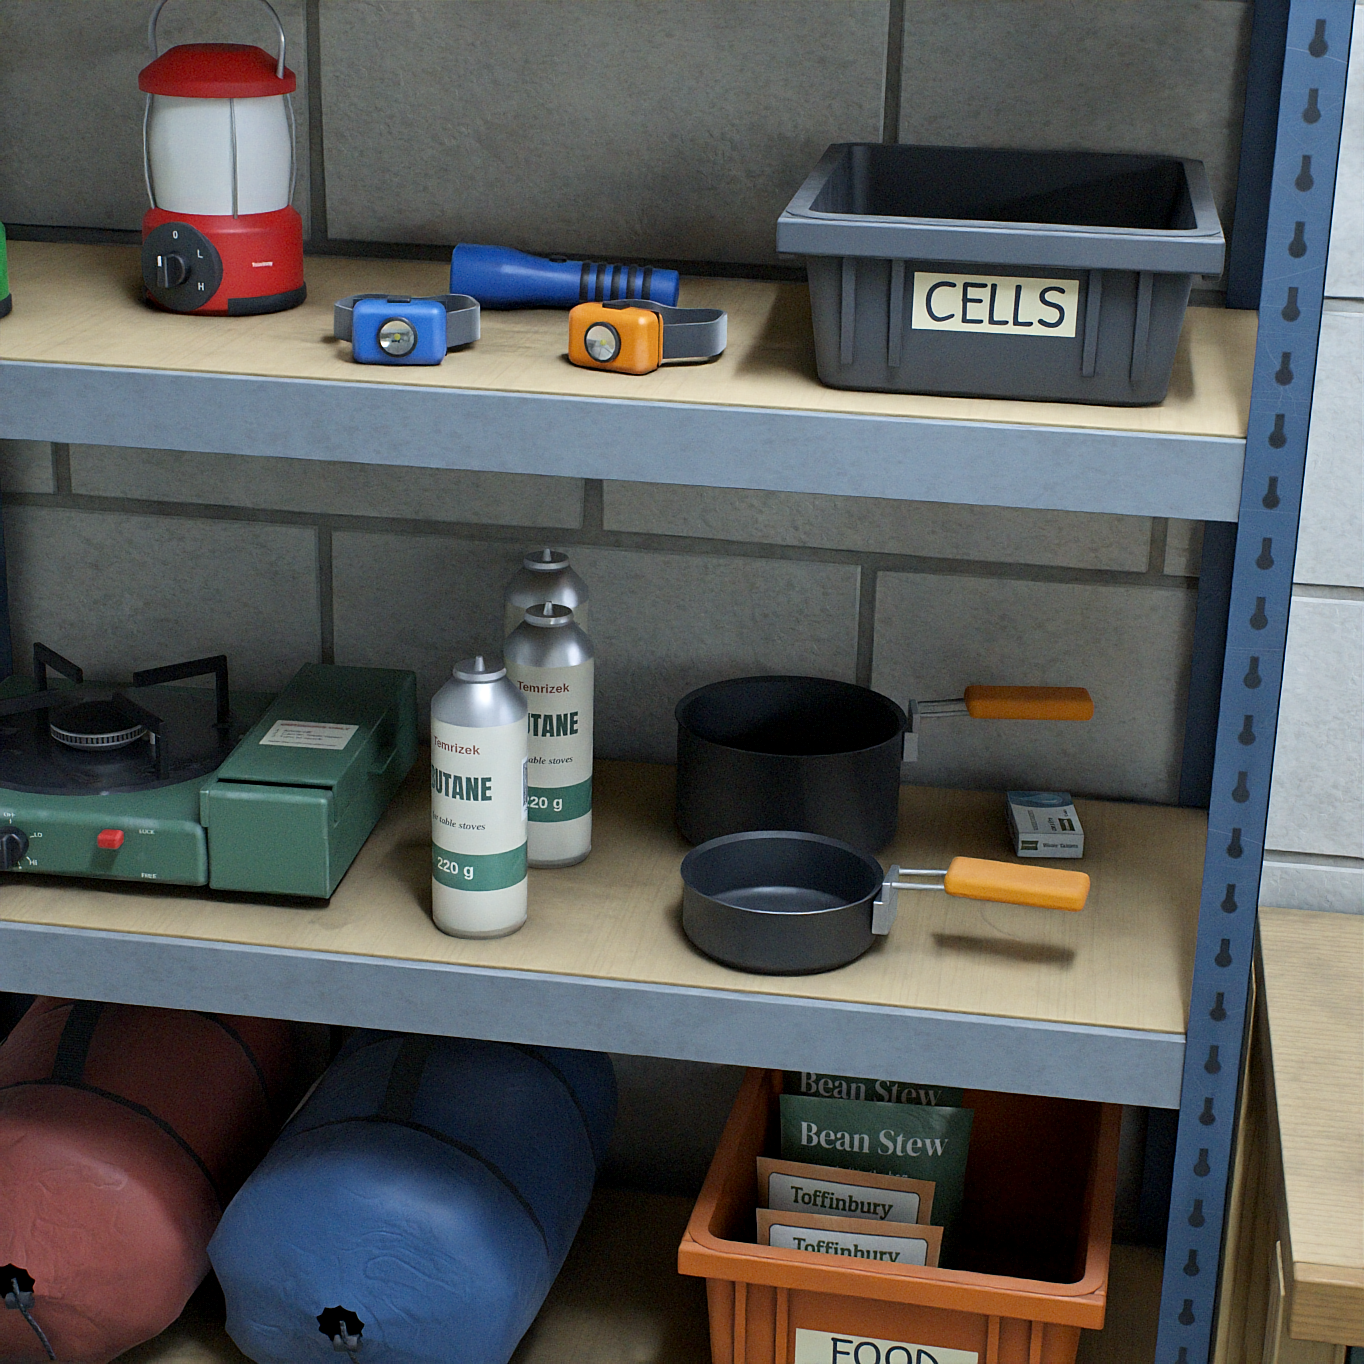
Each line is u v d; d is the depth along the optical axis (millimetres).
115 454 2148
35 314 1801
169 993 1799
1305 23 1466
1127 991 1749
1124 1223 2228
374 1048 2096
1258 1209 2114
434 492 2113
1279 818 2086
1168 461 1564
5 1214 1928
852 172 1879
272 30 2010
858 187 1885
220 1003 1795
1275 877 2103
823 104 1960
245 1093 2115
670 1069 2251
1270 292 1518
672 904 1863
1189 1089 1693
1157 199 1861
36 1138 1928
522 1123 2016
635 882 1897
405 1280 1882
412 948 1784
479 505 2110
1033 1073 1711
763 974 1759
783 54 1953
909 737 1953
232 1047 2129
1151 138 1929
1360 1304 1585
